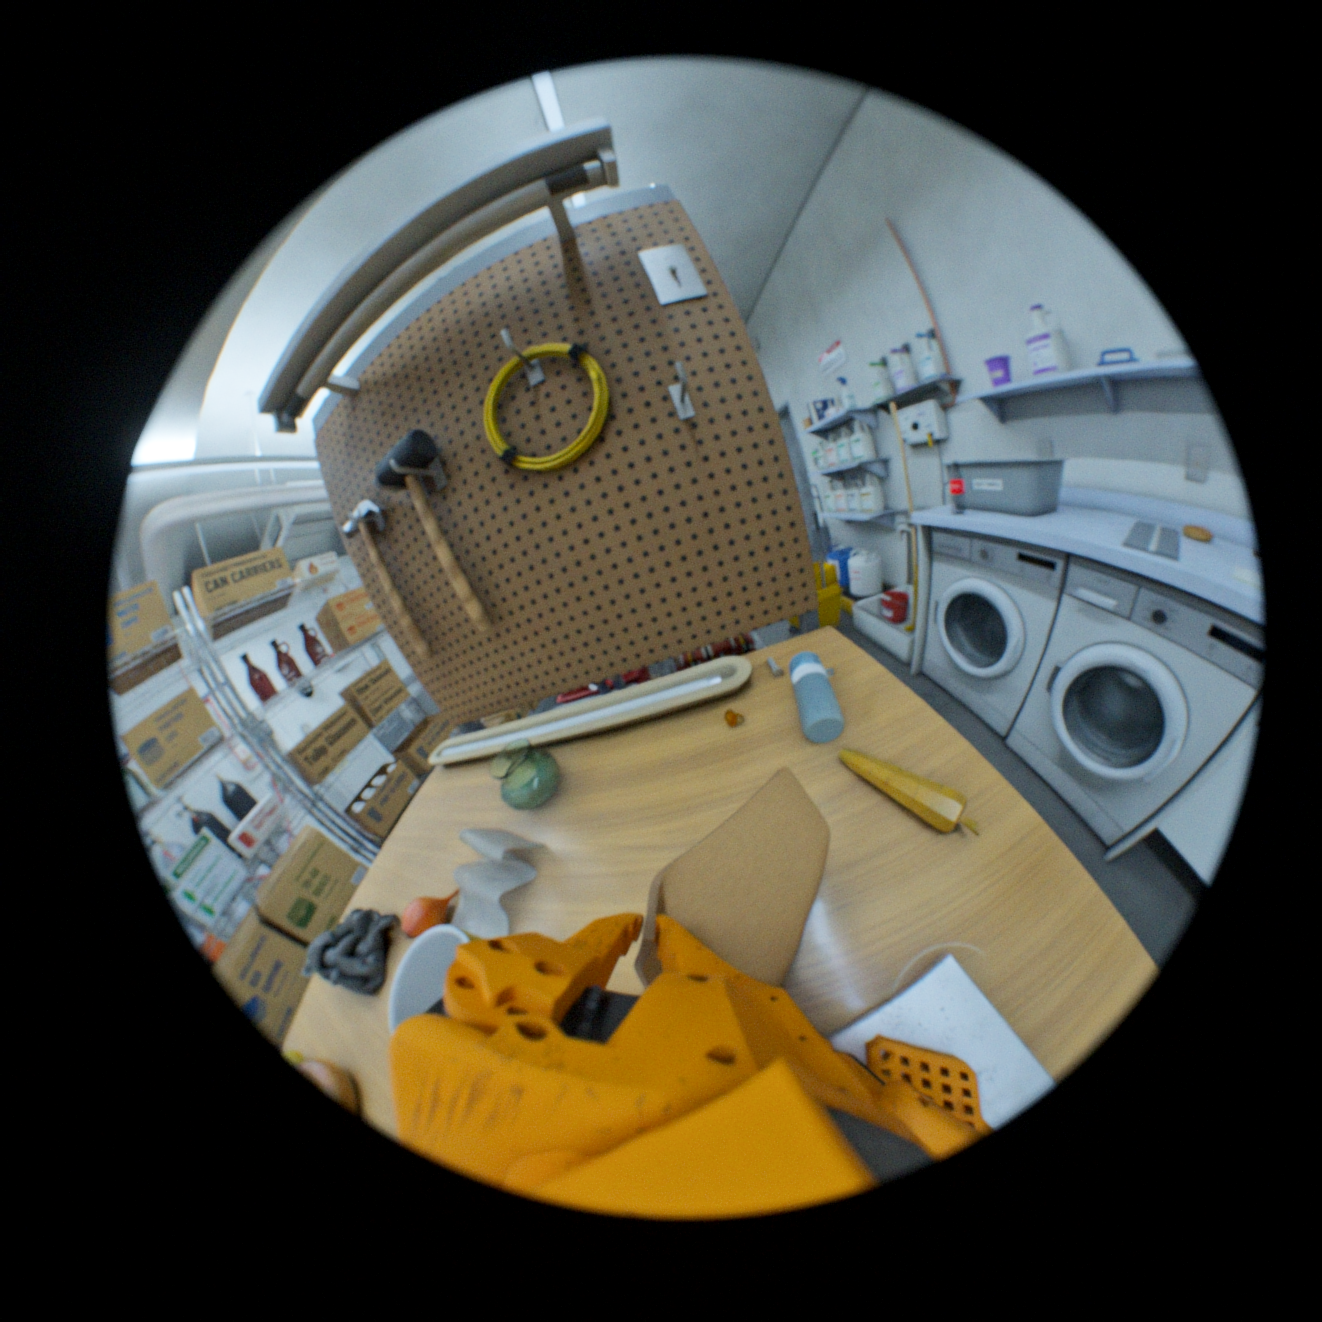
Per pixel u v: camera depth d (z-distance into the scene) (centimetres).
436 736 111.5
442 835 25.3
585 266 17.2
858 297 77.8
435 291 13.7
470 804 30.4
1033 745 51.9
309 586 56.7
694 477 33.6
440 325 17.2
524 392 25.8
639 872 18.6
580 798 27.9
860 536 216.3
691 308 22.2
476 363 22.2
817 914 11.9
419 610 37.7
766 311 156.5
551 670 45.0
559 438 29.6
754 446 32.0
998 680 70.2
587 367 24.5
